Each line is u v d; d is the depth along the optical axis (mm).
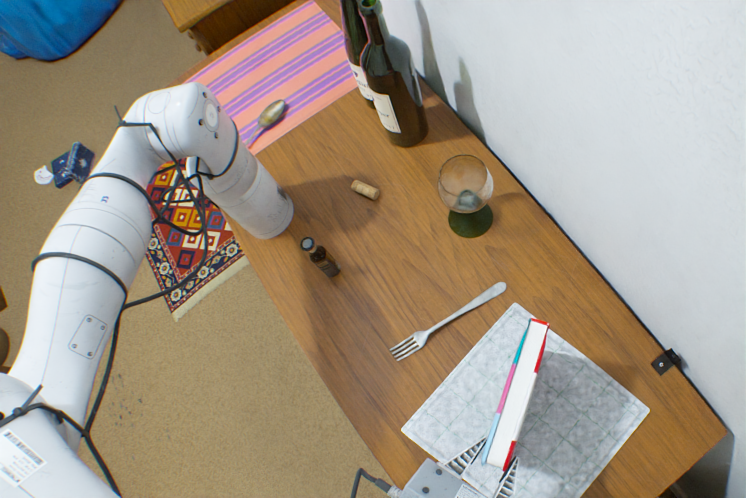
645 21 360
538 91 592
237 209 684
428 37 762
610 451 709
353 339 753
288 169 830
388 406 728
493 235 797
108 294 376
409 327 759
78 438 332
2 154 1680
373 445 713
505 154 836
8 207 1612
